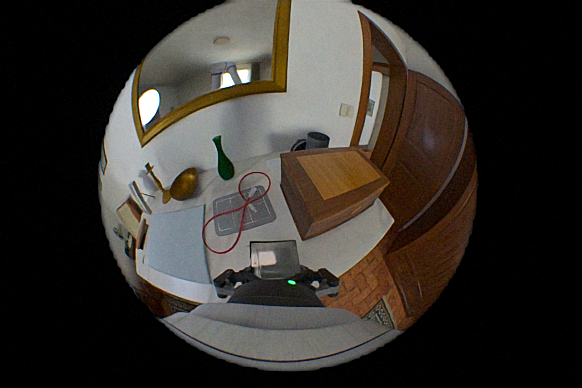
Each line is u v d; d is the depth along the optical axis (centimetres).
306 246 23.6
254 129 40.2
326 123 49.5
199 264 15.2
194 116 24.5
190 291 8.0
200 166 39.2
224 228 24.9
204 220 25.4
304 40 14.6
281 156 27.4
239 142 41.3
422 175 51.4
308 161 26.0
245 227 26.1
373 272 67.4
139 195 12.3
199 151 34.8
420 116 32.1
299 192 20.0
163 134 19.3
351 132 59.1
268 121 40.1
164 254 11.5
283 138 48.1
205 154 37.2
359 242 22.9
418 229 45.5
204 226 23.4
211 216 27.0
